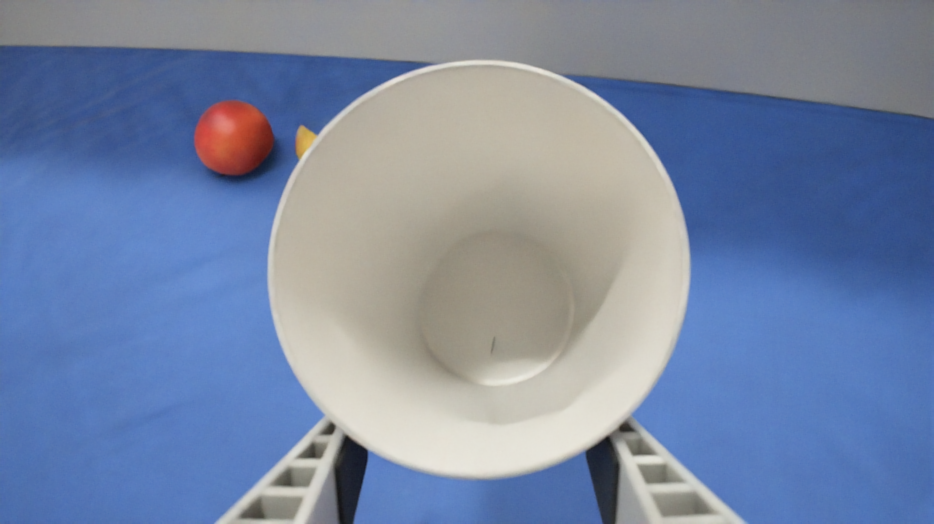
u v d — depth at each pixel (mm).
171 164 525
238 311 421
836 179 453
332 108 552
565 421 140
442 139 158
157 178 515
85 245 473
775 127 493
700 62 514
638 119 510
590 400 142
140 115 575
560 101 132
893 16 440
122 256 462
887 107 493
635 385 123
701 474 328
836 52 474
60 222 493
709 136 492
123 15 629
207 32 620
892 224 422
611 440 125
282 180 499
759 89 516
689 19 490
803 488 317
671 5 485
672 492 105
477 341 233
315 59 605
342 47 595
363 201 159
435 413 163
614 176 143
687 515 106
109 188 513
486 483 335
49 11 649
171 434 367
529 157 167
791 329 378
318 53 607
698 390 358
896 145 471
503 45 551
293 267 133
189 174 514
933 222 420
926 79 466
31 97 620
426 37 565
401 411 150
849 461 323
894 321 374
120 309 430
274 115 554
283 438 360
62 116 590
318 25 583
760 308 389
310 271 142
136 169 525
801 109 505
